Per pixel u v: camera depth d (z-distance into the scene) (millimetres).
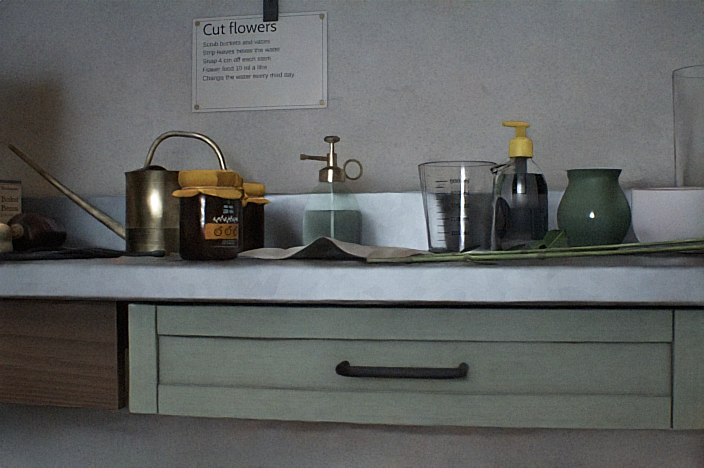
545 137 1344
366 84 1395
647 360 806
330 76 1405
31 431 1500
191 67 1447
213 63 1438
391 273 823
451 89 1370
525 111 1350
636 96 1319
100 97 1477
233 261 958
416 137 1380
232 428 1433
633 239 1300
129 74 1468
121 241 1447
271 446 1421
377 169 1391
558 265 803
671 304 779
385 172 1389
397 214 1365
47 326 931
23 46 1505
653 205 1004
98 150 1477
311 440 1409
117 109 1471
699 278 773
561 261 907
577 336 812
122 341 929
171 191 1299
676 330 796
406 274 821
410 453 1380
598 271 789
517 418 822
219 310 875
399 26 1385
